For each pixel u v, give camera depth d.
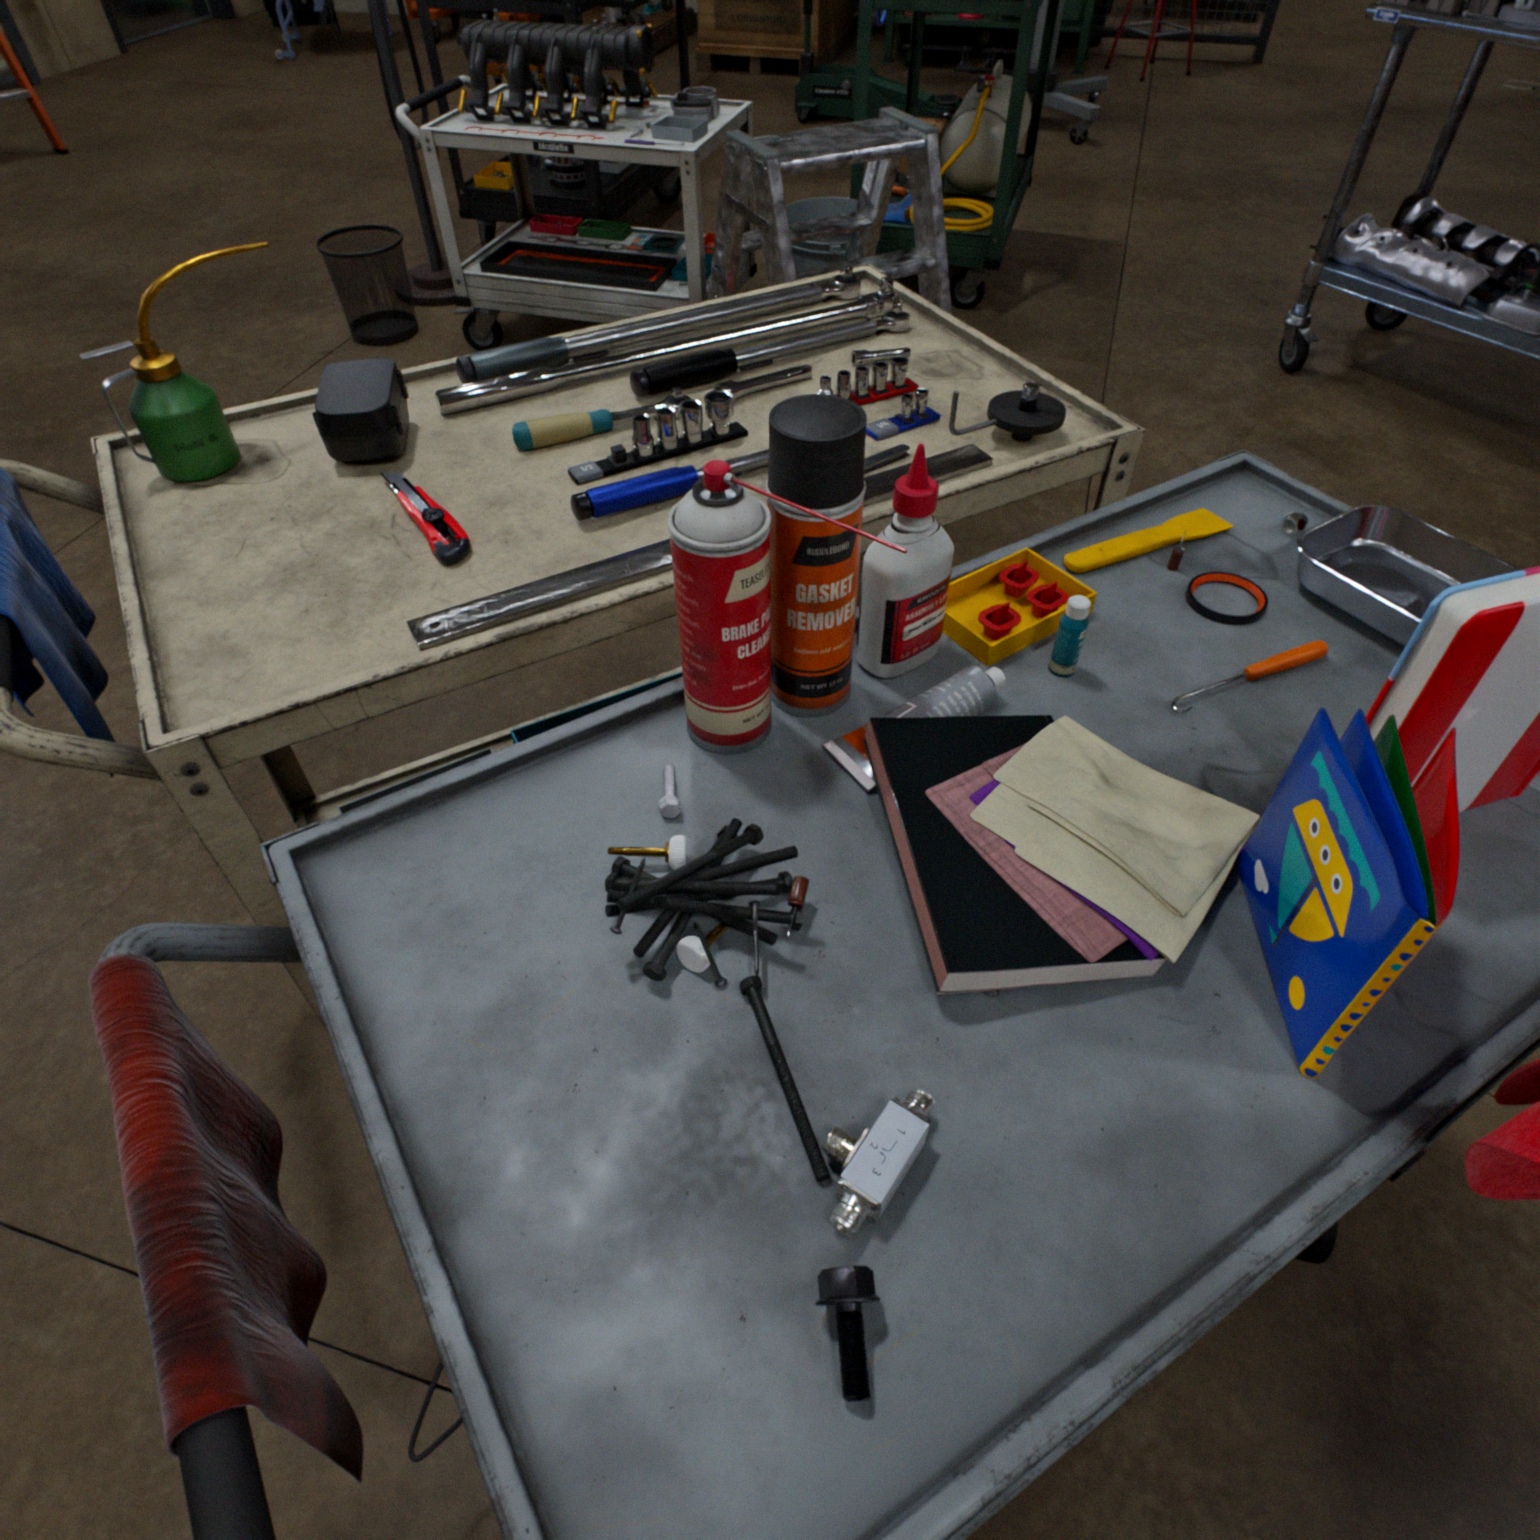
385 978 0.625
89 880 1.745
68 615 1.024
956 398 1.003
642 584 0.887
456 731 1.997
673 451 1.059
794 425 0.626
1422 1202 1.352
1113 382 3.021
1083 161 4.521
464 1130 0.557
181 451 1.008
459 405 1.121
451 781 0.724
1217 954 0.632
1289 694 0.799
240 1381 0.440
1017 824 0.657
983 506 1.032
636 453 1.046
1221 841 0.669
